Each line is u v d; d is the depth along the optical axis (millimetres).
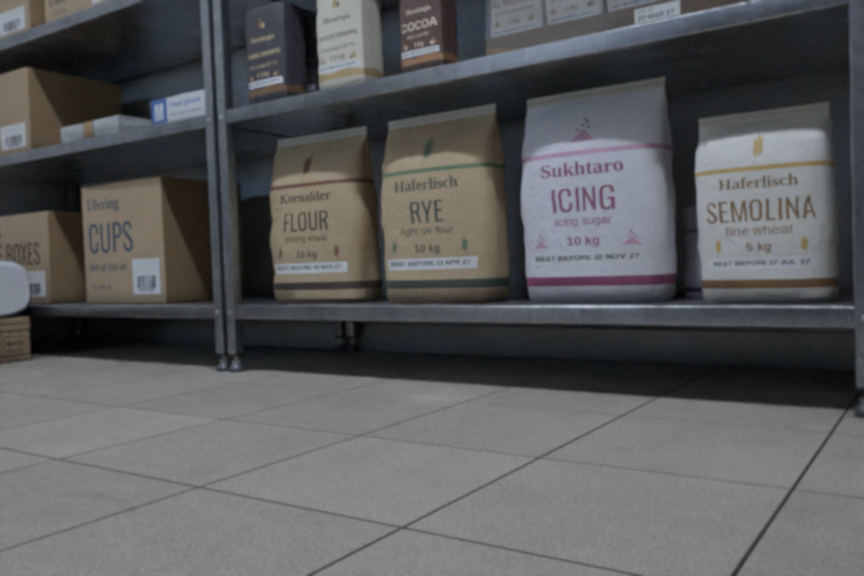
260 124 1974
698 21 1296
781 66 1557
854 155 1174
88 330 3180
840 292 1559
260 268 2617
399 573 651
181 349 2596
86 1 2284
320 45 1793
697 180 1380
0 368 2240
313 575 653
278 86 1871
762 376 1606
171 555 712
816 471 907
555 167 1519
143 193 2232
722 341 1776
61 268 2553
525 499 839
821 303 1264
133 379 1903
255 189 2614
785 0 1221
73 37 2414
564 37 1457
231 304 1961
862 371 1181
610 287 1465
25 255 2602
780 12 1225
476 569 653
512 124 2061
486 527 755
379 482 924
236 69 2639
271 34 1875
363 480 935
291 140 1988
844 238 1636
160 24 2316
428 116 1743
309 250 1886
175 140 2170
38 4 2484
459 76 1560
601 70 1533
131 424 1336
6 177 2843
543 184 1537
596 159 1472
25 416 1451
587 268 1491
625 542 703
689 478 896
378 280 1882
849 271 1634
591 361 1936
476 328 2142
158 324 2924
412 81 1624
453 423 1247
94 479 986
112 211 2316
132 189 2259
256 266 2628
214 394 1627
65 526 806
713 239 1350
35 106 2511
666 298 1461
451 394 1521
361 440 1149
